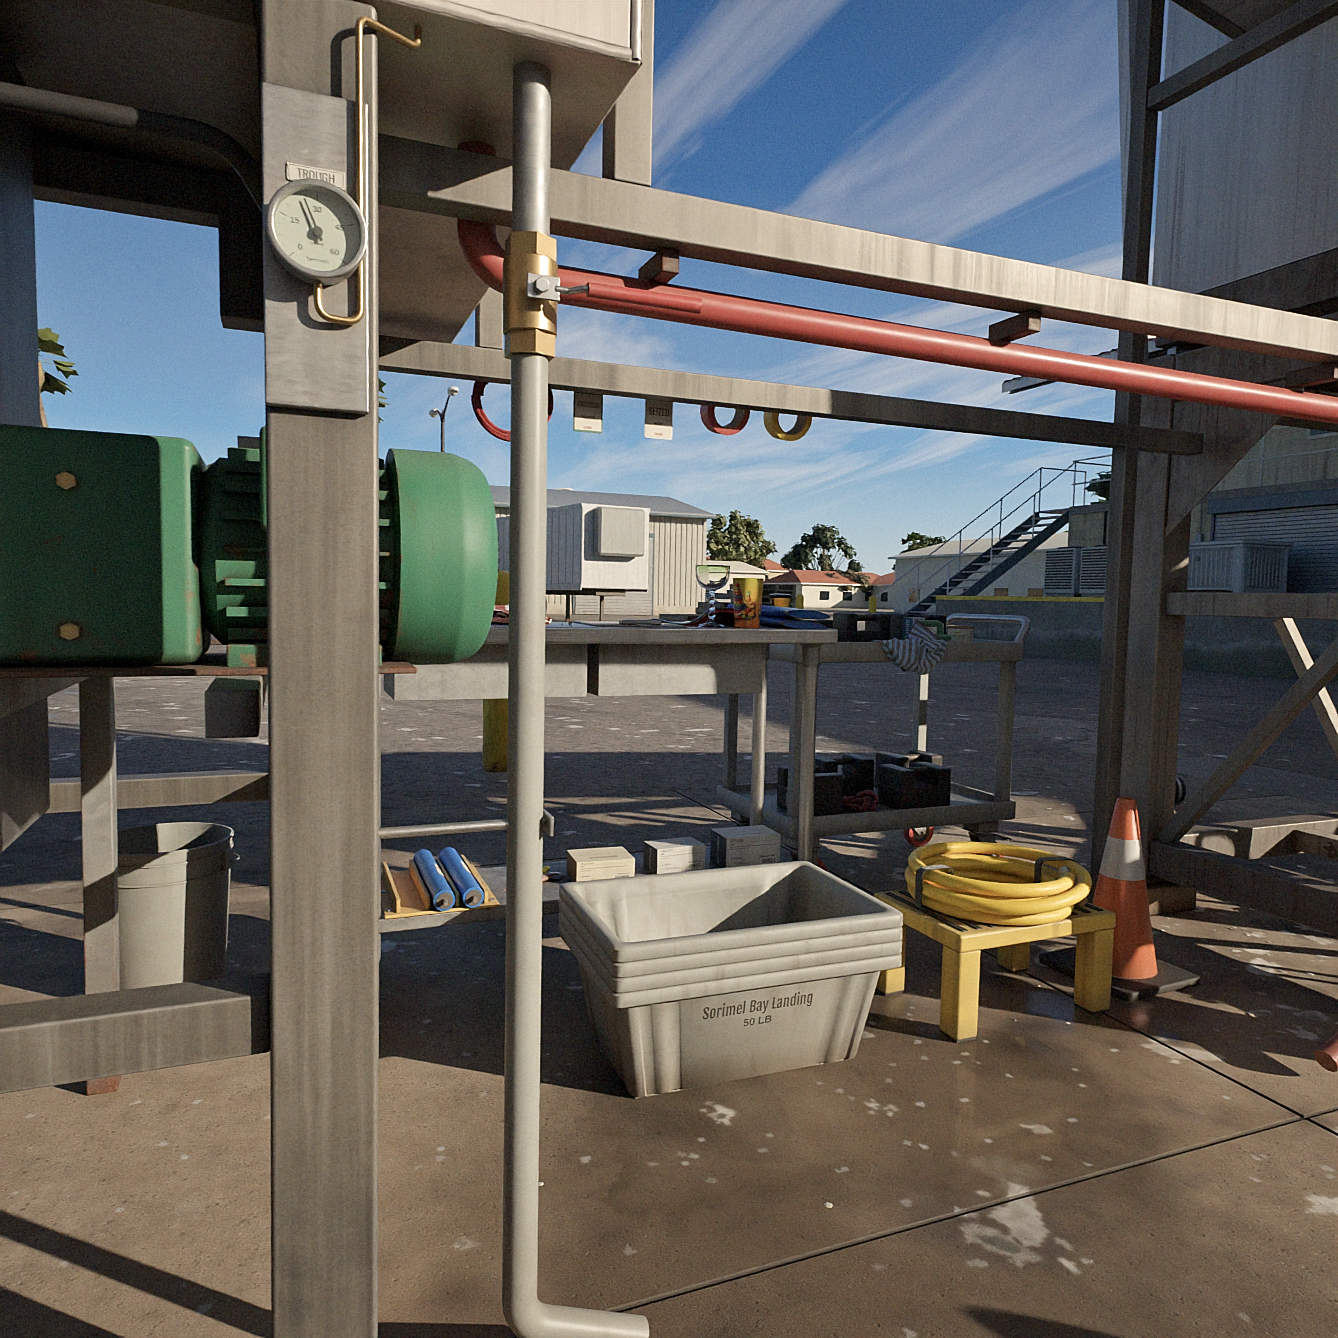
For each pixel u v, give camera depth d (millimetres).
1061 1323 1261
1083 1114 1777
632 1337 1123
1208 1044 2073
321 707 901
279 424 870
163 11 1385
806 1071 1913
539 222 988
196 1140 1635
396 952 2498
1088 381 1551
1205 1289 1331
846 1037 1947
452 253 1526
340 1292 947
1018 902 2056
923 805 3203
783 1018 1870
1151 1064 1977
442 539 1198
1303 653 3107
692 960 1742
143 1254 1356
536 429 1001
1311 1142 1704
